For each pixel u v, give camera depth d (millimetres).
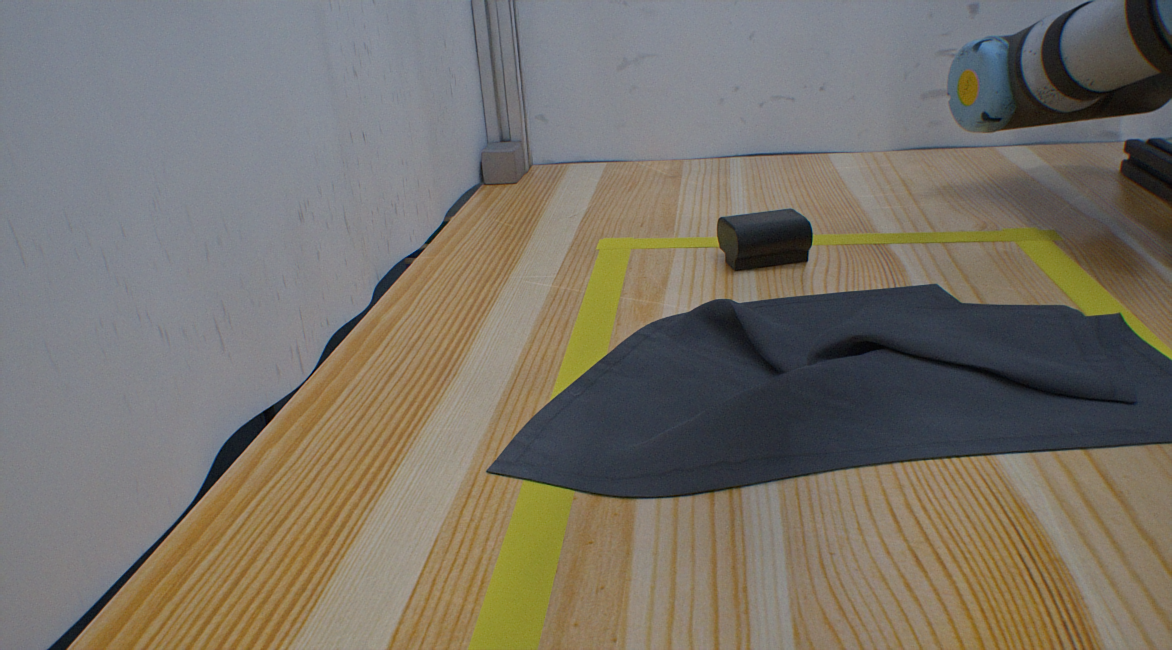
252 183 485
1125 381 453
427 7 809
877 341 472
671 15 923
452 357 556
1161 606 320
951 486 395
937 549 357
